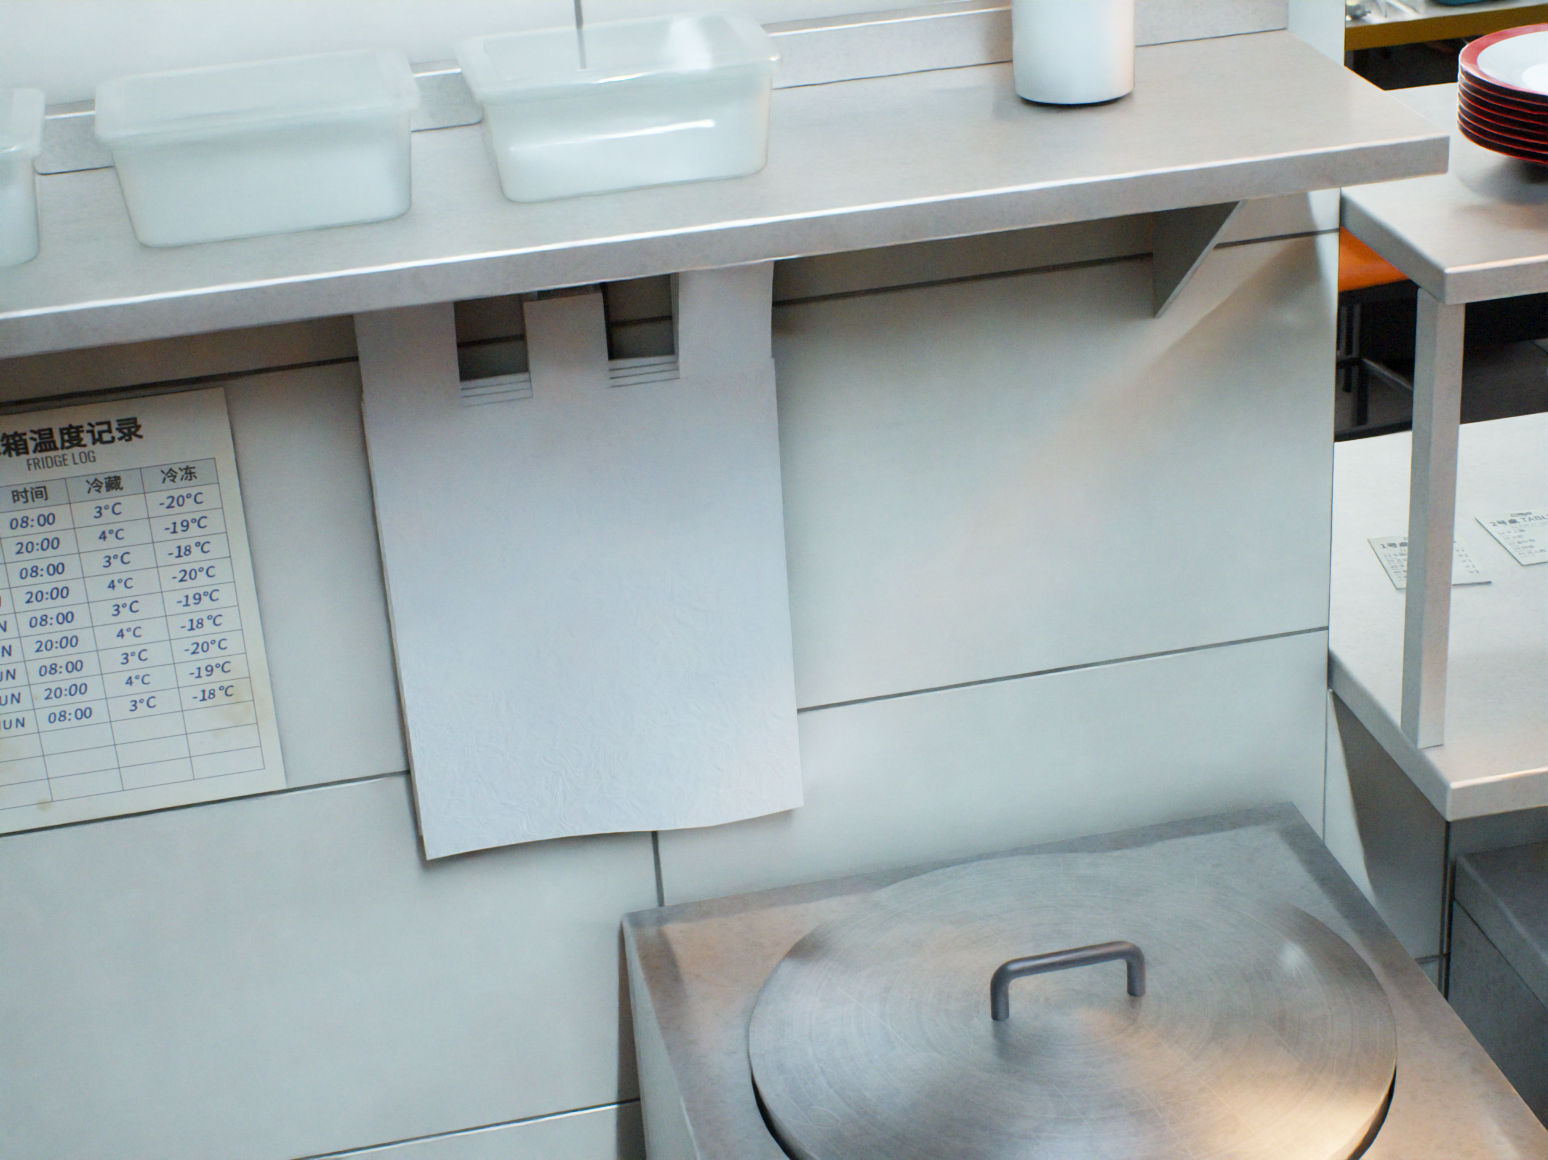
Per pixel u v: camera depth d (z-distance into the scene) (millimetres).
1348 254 4354
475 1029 1978
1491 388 4979
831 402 1837
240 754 1845
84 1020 1907
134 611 1787
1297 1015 1739
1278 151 1539
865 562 1892
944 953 1818
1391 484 2263
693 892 1971
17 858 1846
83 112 1627
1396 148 1549
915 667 1934
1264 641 1988
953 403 1857
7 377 1711
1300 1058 1699
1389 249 1794
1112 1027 1729
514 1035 1988
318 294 1449
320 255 1473
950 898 1888
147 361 1726
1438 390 1760
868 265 1803
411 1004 1959
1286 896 1919
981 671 1947
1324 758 2041
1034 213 1518
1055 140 1582
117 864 1864
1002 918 1852
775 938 1909
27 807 1827
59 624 1780
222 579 1791
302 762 1862
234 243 1500
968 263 1818
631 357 1794
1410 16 4446
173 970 1906
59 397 1724
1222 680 1994
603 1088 2023
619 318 1781
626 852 1945
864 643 1918
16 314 1420
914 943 1833
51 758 1817
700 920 1935
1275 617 1981
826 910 1937
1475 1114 1687
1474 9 4462
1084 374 1869
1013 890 1890
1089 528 1919
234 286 1439
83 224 1546
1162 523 1930
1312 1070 1690
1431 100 2040
